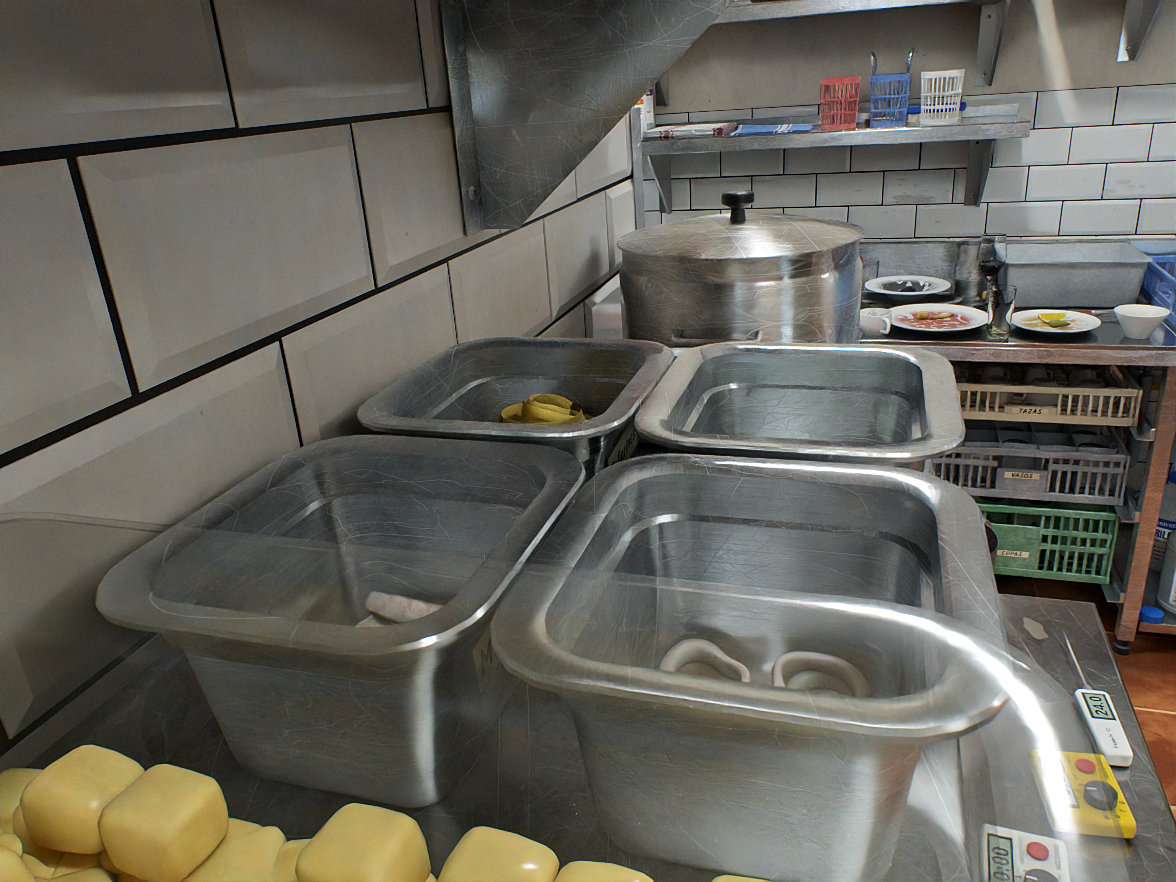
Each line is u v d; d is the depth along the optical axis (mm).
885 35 2600
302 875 199
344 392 526
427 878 213
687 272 848
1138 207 2564
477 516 439
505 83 643
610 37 609
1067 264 2357
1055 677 990
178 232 394
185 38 392
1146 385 2656
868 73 2651
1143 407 2682
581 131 639
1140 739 894
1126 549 2696
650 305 886
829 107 2712
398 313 580
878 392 542
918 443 406
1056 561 2442
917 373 519
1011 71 2538
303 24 470
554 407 543
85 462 354
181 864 215
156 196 381
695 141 2589
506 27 628
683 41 596
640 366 581
